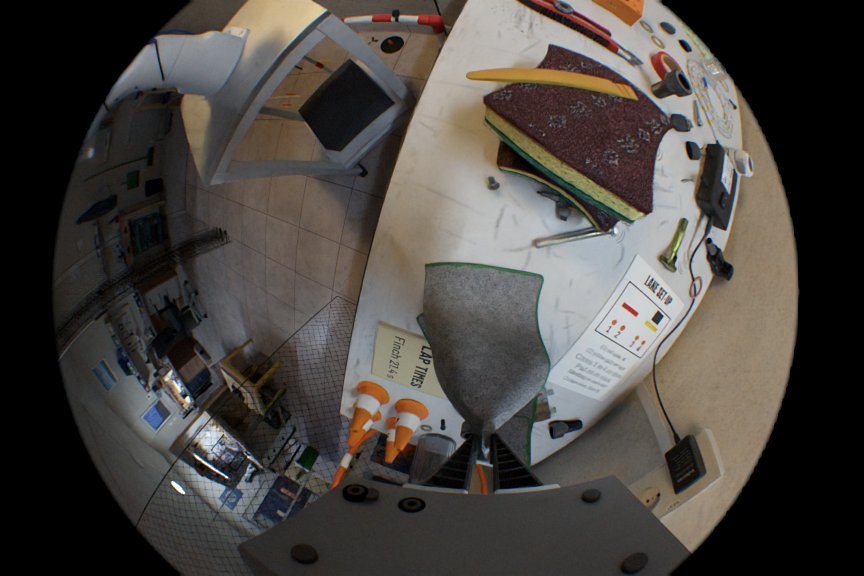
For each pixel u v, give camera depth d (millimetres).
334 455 2776
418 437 421
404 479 607
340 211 1086
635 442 207
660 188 143
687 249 154
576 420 308
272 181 1084
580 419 309
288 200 1119
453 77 157
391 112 646
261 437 1977
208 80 144
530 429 156
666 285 182
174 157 1150
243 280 1515
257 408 1600
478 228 222
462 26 122
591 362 255
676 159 117
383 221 241
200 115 215
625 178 80
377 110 613
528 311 233
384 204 233
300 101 838
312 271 1292
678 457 88
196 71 102
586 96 83
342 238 1151
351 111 581
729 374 82
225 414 1702
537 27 101
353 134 679
